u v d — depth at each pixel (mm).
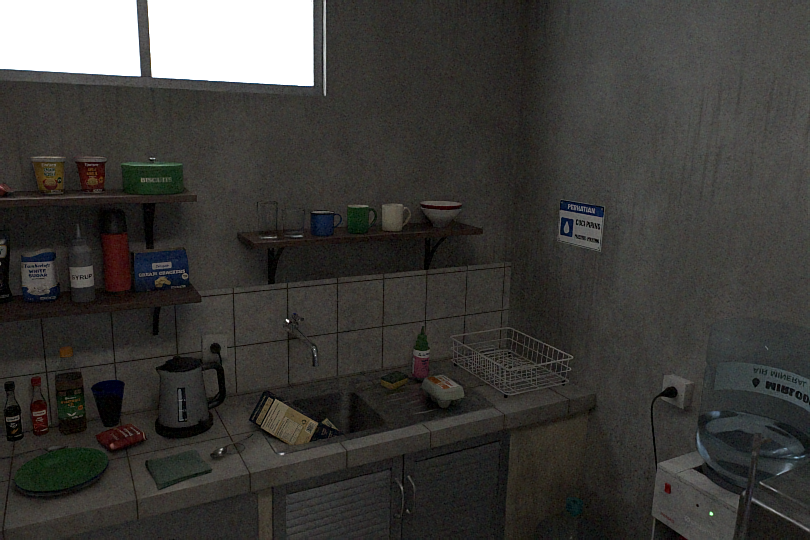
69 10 1927
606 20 2254
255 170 2233
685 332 2064
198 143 2125
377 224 2502
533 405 2316
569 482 2516
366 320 2555
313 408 2346
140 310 2135
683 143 2015
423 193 2573
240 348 2328
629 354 2280
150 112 2037
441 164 2585
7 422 1940
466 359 2698
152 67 2065
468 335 2815
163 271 2054
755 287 1840
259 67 2225
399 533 2137
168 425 2009
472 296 2782
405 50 2410
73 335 2053
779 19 1720
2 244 1850
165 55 2076
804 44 1668
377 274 2540
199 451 1930
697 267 2005
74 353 2065
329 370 2521
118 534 1686
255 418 2038
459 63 2531
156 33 2051
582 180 2419
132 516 1682
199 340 2250
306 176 2326
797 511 1224
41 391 2041
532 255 2715
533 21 2593
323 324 2468
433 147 2552
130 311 2121
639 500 2293
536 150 2639
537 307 2712
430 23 2437
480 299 2806
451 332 2767
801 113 1689
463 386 2463
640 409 2255
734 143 1863
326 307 2459
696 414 2051
